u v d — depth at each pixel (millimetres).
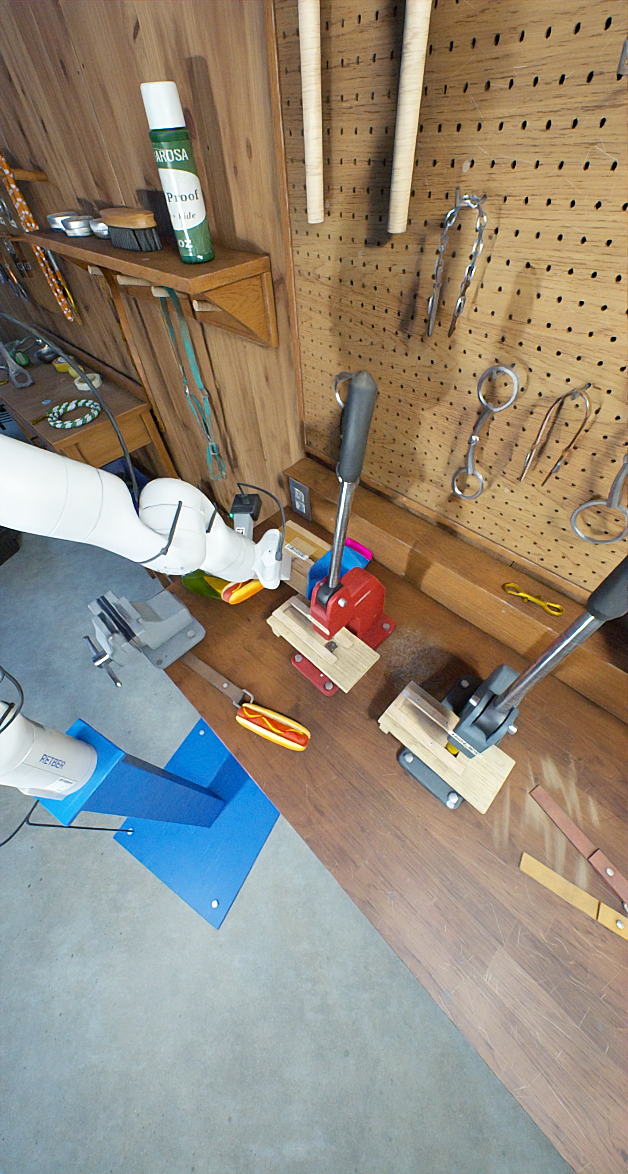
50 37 736
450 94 383
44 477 267
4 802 1427
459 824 569
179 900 1224
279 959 1128
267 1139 932
